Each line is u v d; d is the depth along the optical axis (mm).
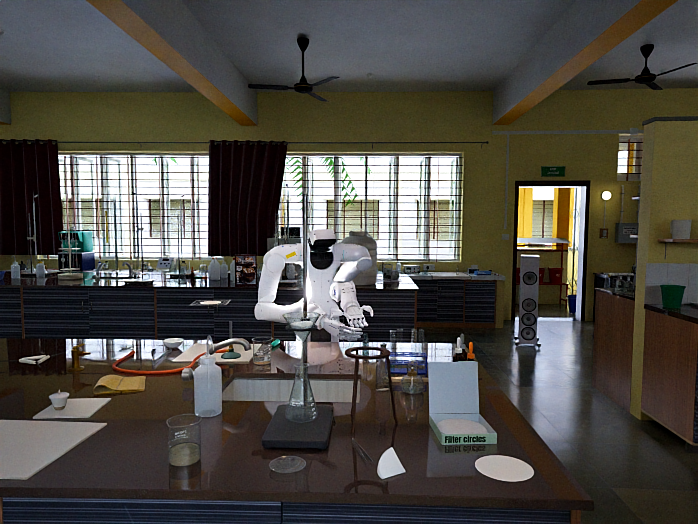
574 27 4770
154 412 1487
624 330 4148
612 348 4347
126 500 1090
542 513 1058
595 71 6881
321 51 6111
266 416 1457
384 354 1366
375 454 1217
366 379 1814
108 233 8459
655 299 3828
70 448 1241
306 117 7966
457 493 1043
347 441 1289
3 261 8325
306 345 1442
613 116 7792
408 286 4699
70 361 2047
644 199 3868
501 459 1196
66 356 2125
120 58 6443
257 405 1546
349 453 1222
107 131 8100
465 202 7973
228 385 1803
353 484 1075
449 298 7427
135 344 2341
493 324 7434
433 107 7881
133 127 8080
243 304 4629
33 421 1406
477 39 5712
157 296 4654
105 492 1059
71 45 6010
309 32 5523
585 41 4523
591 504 1022
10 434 1320
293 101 7955
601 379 4547
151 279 4927
